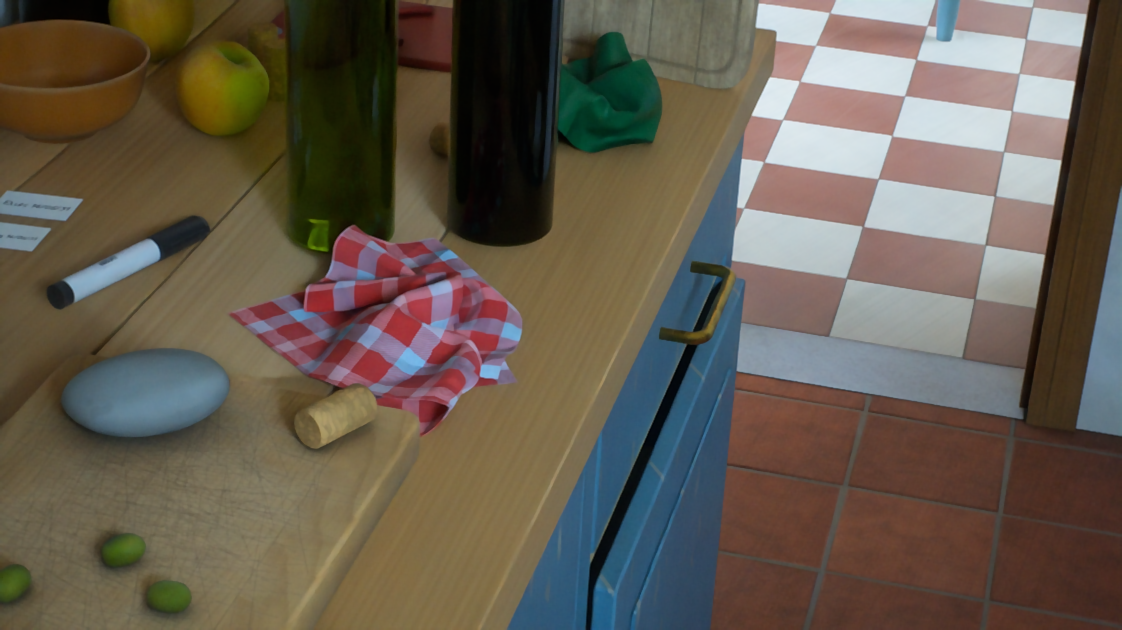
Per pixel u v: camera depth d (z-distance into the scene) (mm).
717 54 1767
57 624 1061
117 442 1210
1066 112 4115
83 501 1157
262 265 1465
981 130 4017
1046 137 4003
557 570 1408
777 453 2976
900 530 2823
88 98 1574
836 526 2827
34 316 1387
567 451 1277
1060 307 2985
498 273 1472
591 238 1527
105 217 1518
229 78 1606
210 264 1463
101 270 1414
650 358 1640
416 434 1245
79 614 1069
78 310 1397
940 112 4084
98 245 1479
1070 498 2914
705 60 1774
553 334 1400
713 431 1899
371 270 1423
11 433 1213
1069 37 4476
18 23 1835
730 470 2933
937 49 4376
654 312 1501
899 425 3060
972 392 3151
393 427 1239
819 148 3906
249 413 1245
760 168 3815
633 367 1570
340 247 1432
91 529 1134
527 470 1254
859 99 4120
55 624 1061
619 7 1783
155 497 1163
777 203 3690
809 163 3845
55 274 1439
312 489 1178
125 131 1649
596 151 1655
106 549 1099
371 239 1439
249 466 1195
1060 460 2999
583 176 1618
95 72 1683
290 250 1487
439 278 1389
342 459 1206
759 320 3315
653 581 1685
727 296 1720
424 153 1641
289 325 1390
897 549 2784
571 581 1464
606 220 1554
